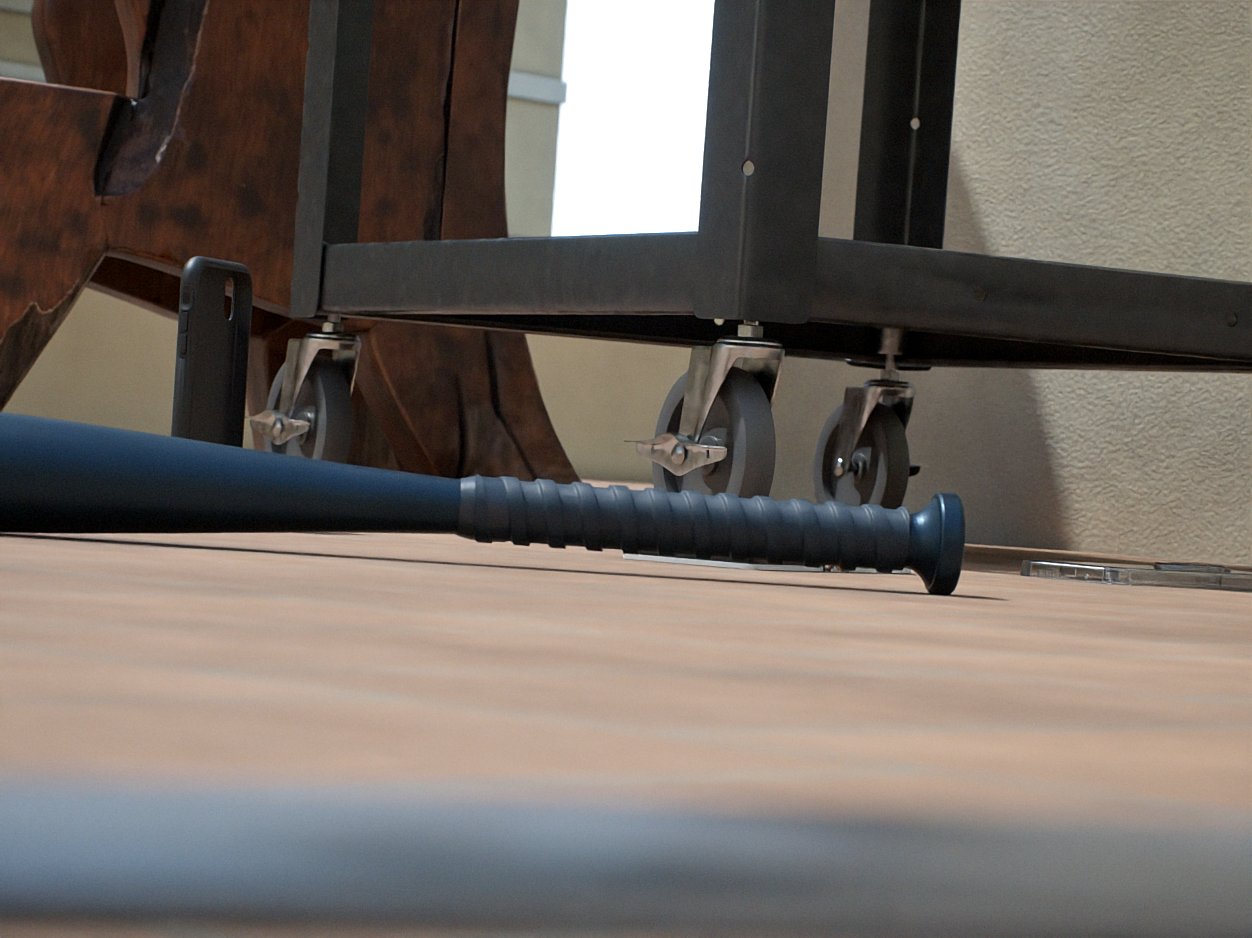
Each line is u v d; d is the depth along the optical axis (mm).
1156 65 3120
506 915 196
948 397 3258
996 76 3235
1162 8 3118
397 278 2671
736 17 2270
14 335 3175
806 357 3047
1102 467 3141
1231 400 3055
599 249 2411
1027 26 3214
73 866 198
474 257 2567
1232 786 682
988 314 2346
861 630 1255
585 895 200
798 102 2265
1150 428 3109
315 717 698
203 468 1657
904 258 2312
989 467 3224
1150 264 3116
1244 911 214
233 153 3224
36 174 3174
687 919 200
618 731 714
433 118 3278
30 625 946
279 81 3237
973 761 699
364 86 2851
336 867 205
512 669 894
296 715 700
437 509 1673
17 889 188
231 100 3224
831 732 751
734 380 2288
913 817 259
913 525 1698
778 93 2257
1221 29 3077
